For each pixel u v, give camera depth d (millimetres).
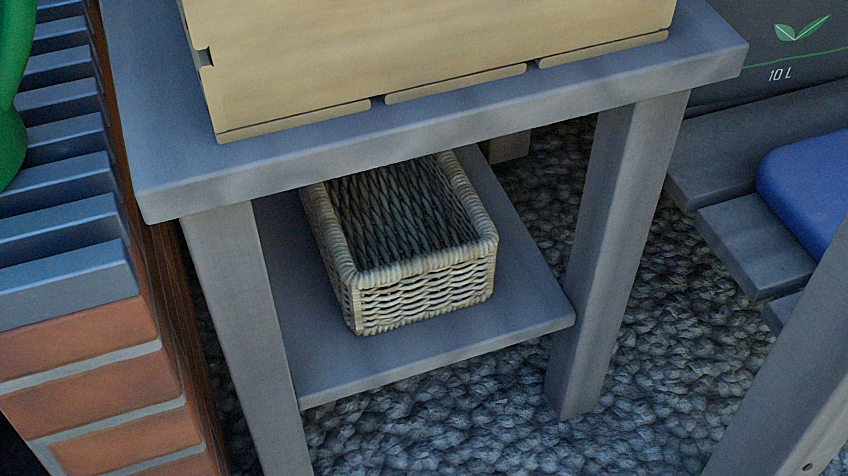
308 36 399
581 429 815
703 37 486
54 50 574
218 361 866
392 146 442
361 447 803
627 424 818
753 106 821
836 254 487
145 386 517
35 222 454
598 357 747
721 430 813
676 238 974
